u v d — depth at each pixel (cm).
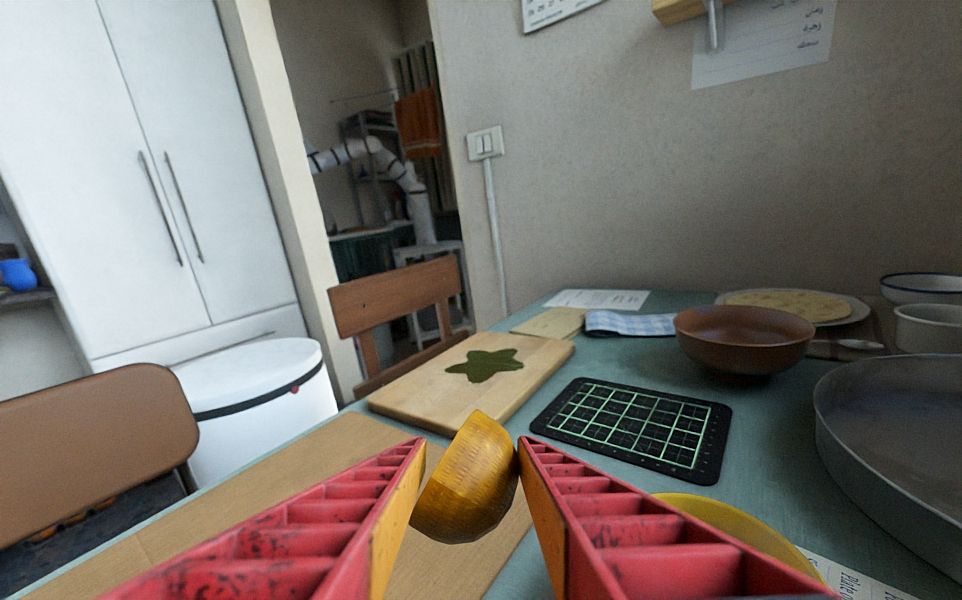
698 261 82.6
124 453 51.8
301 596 6.5
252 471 38.1
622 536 8.4
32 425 46.0
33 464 45.9
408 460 13.1
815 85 63.9
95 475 49.7
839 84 62.3
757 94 68.6
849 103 62.3
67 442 48.0
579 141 89.9
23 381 163.3
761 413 37.6
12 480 44.7
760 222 74.0
